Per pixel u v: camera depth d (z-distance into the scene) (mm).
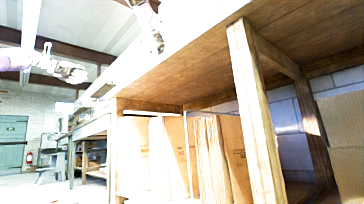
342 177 494
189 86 1298
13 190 2689
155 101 1621
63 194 2109
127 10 3385
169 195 917
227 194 709
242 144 832
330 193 800
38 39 3881
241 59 599
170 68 981
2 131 6232
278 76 1170
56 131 7249
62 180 3269
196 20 963
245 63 587
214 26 661
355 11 638
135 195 1079
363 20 693
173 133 1010
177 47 804
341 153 501
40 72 5509
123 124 1292
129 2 940
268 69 1105
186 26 1016
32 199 663
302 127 1105
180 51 816
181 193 924
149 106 1593
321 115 534
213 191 761
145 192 1136
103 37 4113
